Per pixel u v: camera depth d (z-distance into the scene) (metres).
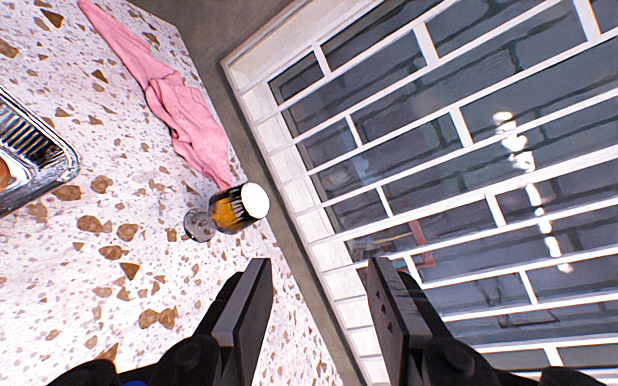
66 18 0.422
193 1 0.794
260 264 0.082
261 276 0.076
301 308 0.713
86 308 0.307
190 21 0.814
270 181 0.836
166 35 0.637
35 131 0.285
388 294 0.065
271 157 0.835
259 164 0.837
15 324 0.254
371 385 0.829
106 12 0.499
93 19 0.451
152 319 0.366
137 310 0.354
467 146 0.585
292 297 0.694
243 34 0.758
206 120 0.631
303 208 0.909
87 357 0.292
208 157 0.597
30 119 0.280
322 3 0.701
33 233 0.291
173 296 0.406
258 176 0.849
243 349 0.057
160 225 0.432
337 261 0.930
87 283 0.317
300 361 0.623
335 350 0.891
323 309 0.871
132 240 0.383
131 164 0.427
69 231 0.320
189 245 0.468
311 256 0.804
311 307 0.888
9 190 0.286
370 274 0.086
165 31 0.640
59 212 0.318
